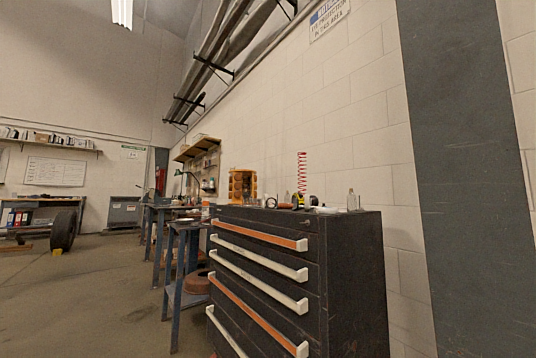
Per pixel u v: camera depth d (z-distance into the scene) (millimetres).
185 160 4399
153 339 1380
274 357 712
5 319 1572
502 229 448
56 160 4858
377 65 1061
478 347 478
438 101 538
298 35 1633
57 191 4829
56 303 1812
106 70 5663
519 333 428
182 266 1340
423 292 809
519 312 428
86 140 5257
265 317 773
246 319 871
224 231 1129
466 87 494
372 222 819
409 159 896
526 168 630
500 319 450
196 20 5712
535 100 629
